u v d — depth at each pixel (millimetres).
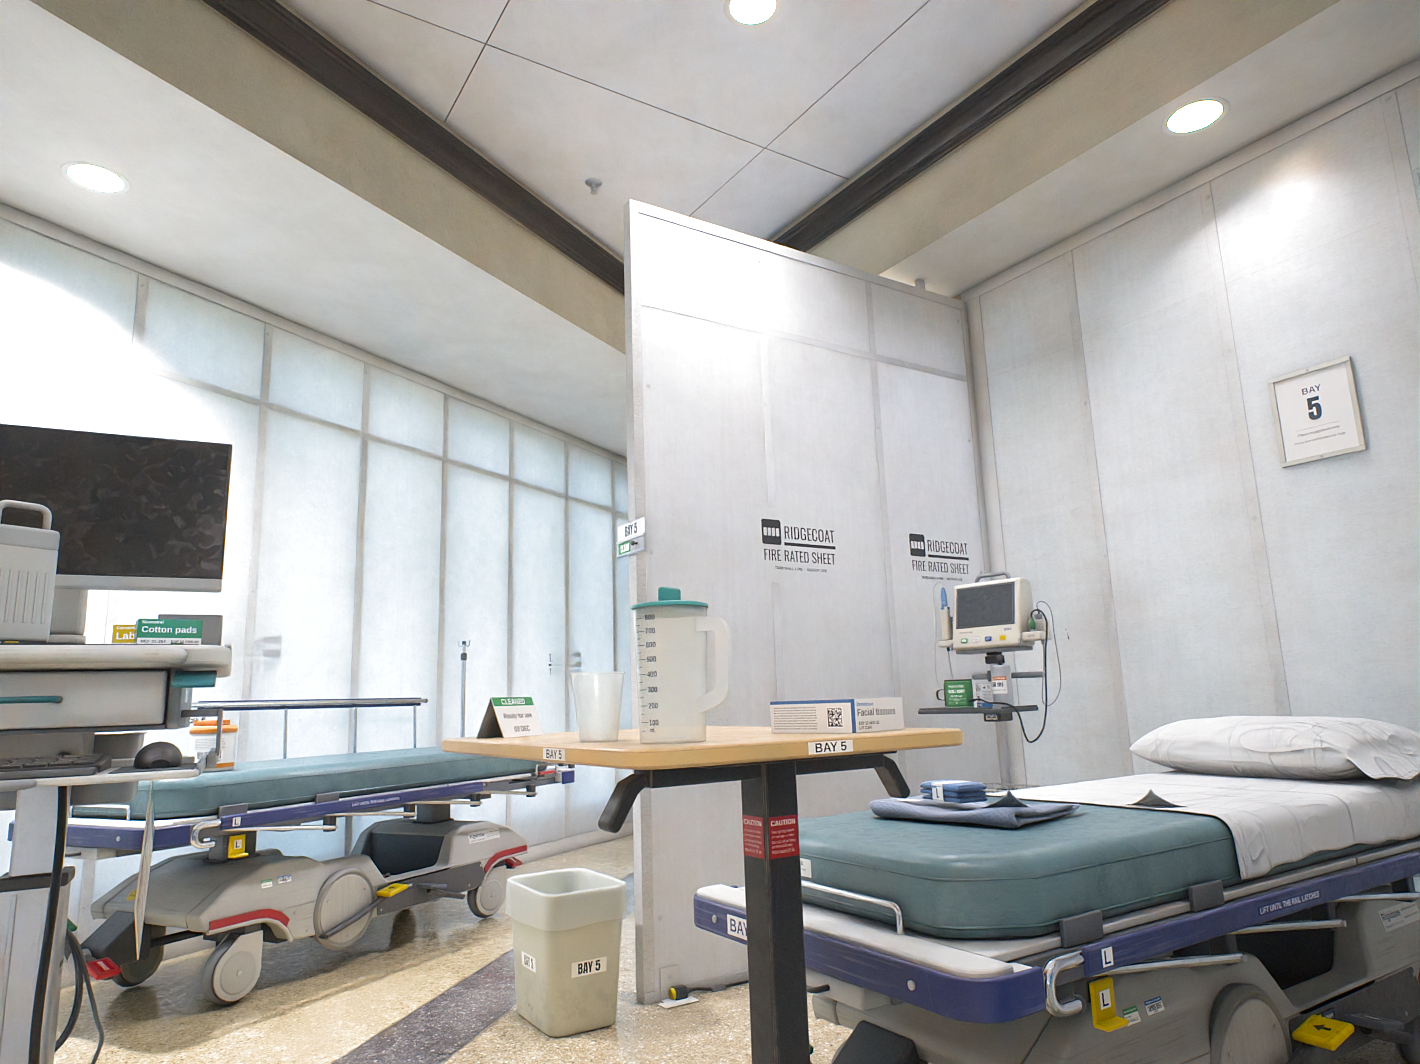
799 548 3436
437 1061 2381
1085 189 3435
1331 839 1929
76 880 3240
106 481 1645
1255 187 3161
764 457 3420
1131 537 3460
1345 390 2865
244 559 3980
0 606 1352
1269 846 1798
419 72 3468
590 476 6501
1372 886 1860
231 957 2900
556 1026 2525
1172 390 3364
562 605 6020
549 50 3375
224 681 3831
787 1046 1097
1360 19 2599
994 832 1675
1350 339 2874
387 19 3197
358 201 3349
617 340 4851
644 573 3043
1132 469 3478
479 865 3923
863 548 3618
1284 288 3054
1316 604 2900
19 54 2557
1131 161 3262
